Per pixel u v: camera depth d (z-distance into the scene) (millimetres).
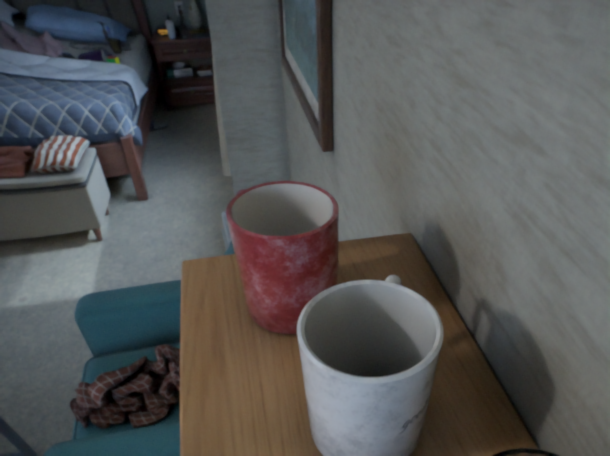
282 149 1605
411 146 471
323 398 257
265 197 377
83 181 2538
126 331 1644
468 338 397
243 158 1586
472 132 346
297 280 347
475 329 396
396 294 292
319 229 330
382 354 331
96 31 3714
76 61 3223
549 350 296
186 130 4081
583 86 227
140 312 1615
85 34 3713
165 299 1630
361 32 568
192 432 317
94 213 2681
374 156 603
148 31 4190
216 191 3330
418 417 281
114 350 1681
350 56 636
